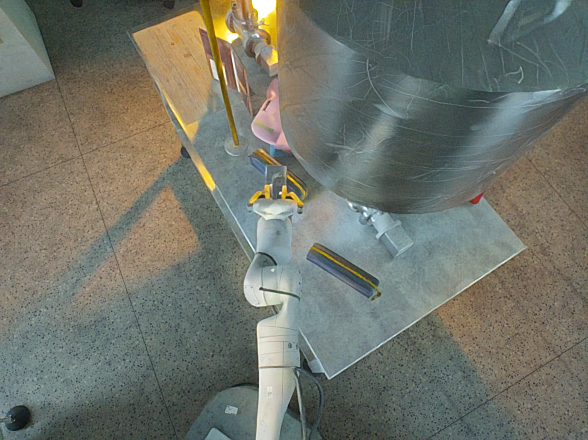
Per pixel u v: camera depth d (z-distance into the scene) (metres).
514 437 1.420
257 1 1.300
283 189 0.897
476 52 0.325
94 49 2.165
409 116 0.368
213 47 0.736
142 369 1.500
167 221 1.751
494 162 0.445
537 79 0.314
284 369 0.585
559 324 1.586
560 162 1.901
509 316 1.597
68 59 2.133
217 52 0.750
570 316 1.600
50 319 1.571
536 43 0.330
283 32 0.429
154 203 1.786
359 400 1.465
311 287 0.911
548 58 0.323
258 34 1.110
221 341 1.545
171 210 1.773
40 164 1.863
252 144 1.070
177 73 1.168
